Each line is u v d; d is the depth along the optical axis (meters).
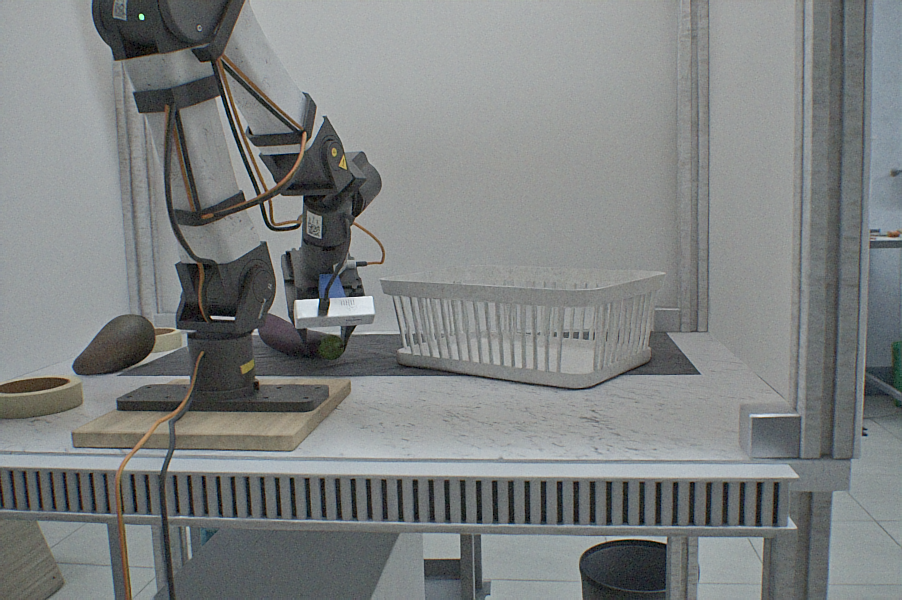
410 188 1.260
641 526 0.611
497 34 1.215
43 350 1.069
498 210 1.249
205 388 0.760
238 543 1.021
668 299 1.236
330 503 0.638
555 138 1.225
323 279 0.949
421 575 1.205
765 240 0.866
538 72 1.215
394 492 0.631
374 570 0.938
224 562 0.967
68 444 0.716
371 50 1.239
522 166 1.236
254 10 1.252
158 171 1.304
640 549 1.579
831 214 0.603
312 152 0.861
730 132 1.023
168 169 0.672
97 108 1.207
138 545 2.322
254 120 0.833
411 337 0.994
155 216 1.307
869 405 3.573
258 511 0.646
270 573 0.936
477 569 1.783
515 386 0.893
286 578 0.922
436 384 0.914
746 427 0.633
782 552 0.642
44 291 1.073
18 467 0.666
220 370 0.758
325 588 0.896
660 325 1.205
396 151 1.255
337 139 0.903
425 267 1.273
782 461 0.623
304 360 1.069
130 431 0.698
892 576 1.988
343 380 0.875
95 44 1.201
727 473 0.605
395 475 0.628
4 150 0.993
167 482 0.652
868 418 3.372
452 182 1.251
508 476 0.617
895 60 3.535
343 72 1.249
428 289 0.953
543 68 1.213
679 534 0.650
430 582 1.800
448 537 2.333
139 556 2.247
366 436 0.721
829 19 0.577
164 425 0.714
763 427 0.623
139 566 2.184
